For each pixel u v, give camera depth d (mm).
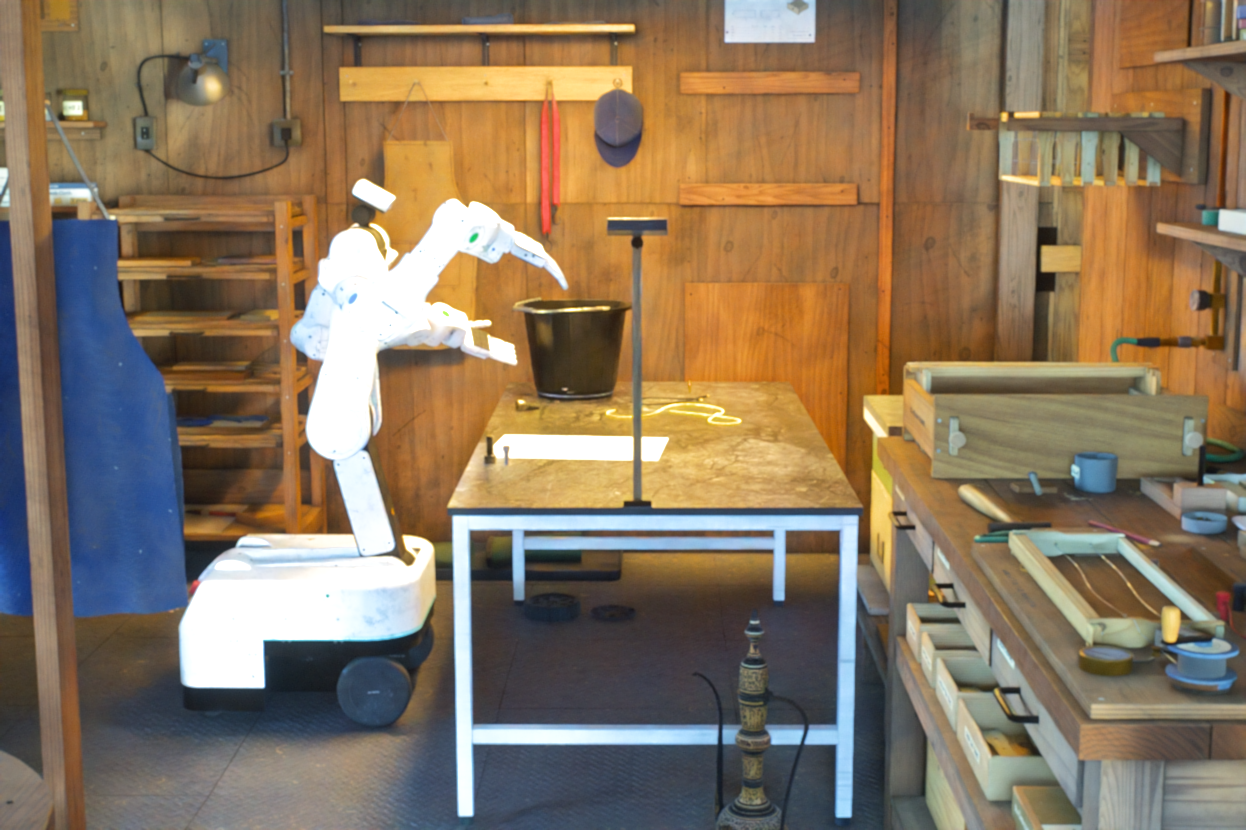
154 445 2998
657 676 4705
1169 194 3888
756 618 3345
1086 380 3431
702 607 5374
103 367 2969
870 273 5872
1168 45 3863
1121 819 1863
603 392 4972
